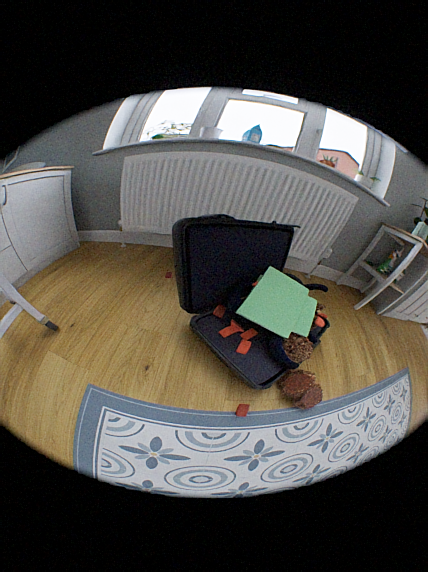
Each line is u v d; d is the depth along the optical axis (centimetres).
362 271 85.6
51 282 50.4
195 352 40.6
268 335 41.2
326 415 21.2
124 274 64.4
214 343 36.9
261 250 42.8
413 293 44.8
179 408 25.1
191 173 44.2
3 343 17.6
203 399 28.5
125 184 48.2
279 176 40.4
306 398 26.3
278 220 60.7
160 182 48.4
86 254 75.0
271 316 36.8
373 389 25.7
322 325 46.4
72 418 12.0
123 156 36.2
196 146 34.8
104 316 44.3
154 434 16.3
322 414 22.0
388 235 52.1
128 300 52.3
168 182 48.6
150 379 31.0
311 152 31.7
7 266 28.3
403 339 52.8
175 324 47.7
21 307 19.8
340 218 50.3
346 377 34.2
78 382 23.3
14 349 19.5
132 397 25.1
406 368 29.5
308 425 19.1
